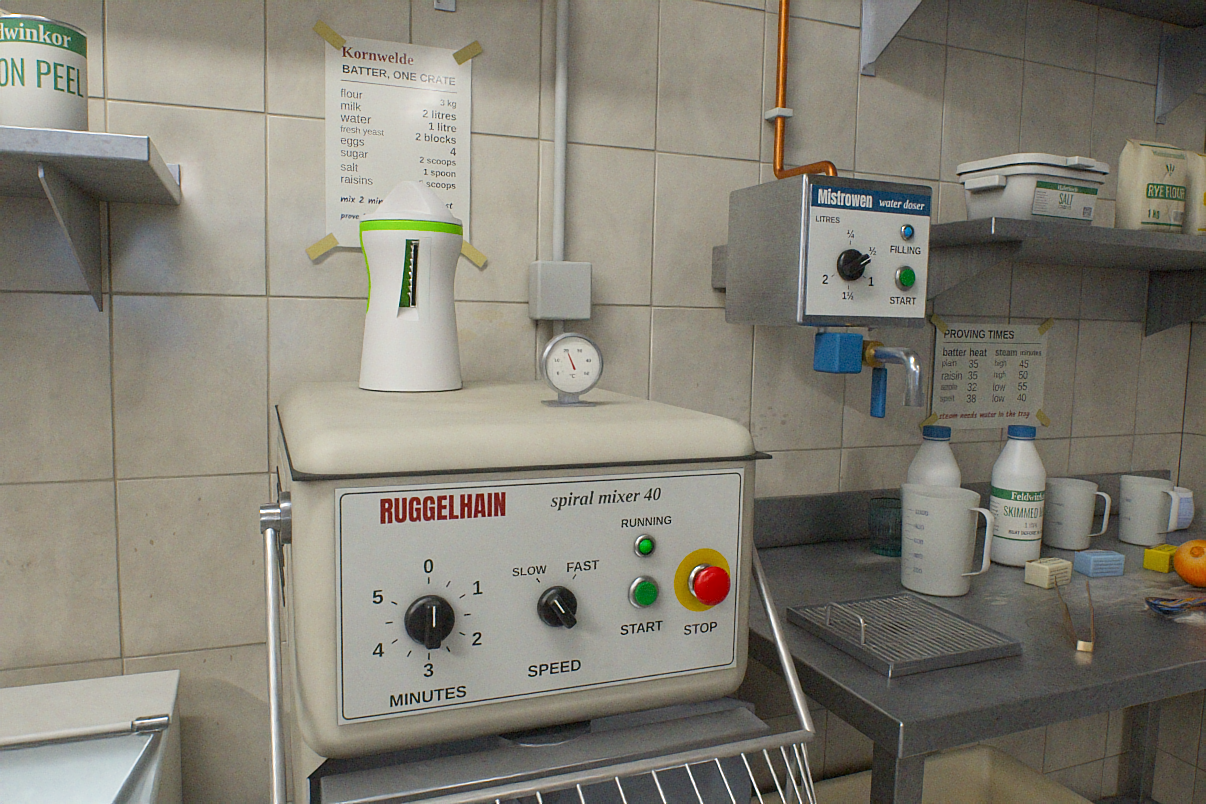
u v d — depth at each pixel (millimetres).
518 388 1138
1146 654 1069
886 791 927
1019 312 1745
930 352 1671
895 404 1649
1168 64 1819
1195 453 1940
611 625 794
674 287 1452
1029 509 1436
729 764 883
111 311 1150
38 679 1157
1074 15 1726
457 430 747
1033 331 1755
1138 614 1219
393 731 732
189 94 1157
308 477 683
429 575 726
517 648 762
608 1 1362
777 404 1550
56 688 1104
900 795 918
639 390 1447
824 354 1162
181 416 1192
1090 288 1813
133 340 1161
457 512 730
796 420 1569
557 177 1333
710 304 1481
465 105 1289
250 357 1218
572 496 767
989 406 1730
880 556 1505
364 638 711
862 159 1567
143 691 1104
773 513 1543
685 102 1427
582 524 774
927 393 1678
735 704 875
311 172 1224
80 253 995
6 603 1134
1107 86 1778
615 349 1424
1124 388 1881
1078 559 1422
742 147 1475
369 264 1058
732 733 806
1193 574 1327
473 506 735
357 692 713
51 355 1127
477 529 738
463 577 738
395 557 714
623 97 1386
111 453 1164
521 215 1344
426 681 734
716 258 1452
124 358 1159
